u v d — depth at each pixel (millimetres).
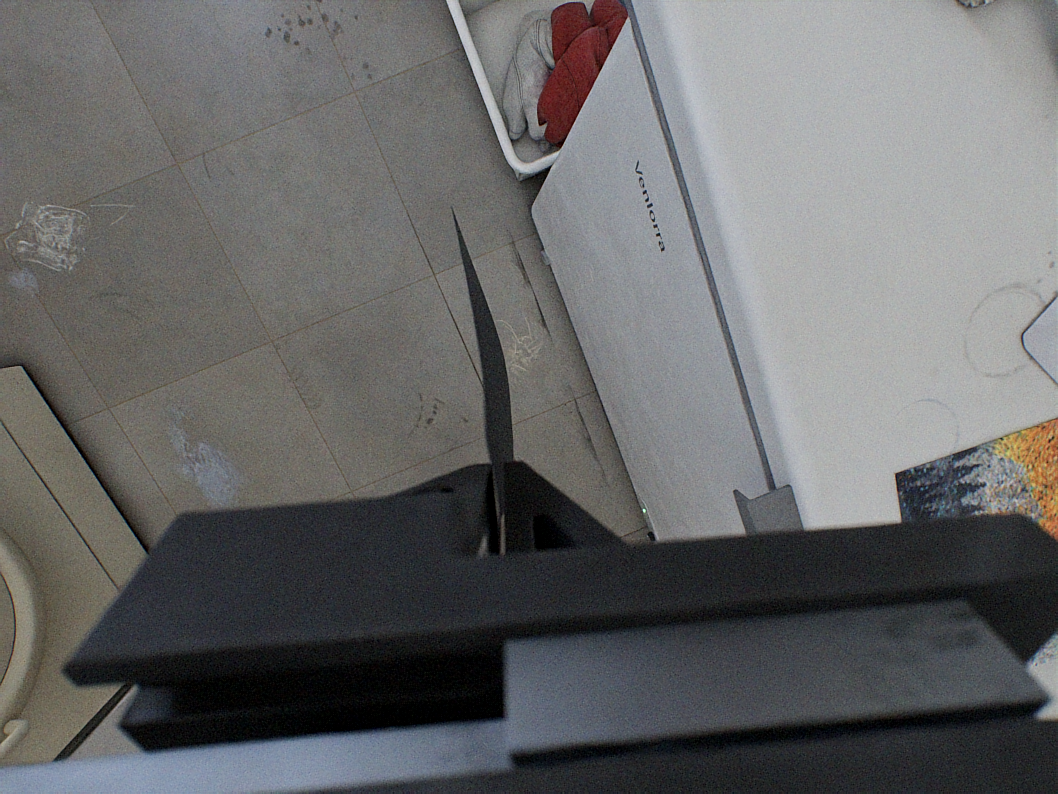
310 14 966
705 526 652
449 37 997
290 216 1040
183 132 988
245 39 965
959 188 297
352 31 979
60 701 861
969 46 280
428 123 1027
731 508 512
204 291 1055
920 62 279
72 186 990
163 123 982
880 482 335
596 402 1190
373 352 1115
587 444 1211
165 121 981
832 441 325
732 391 389
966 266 308
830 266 299
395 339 1114
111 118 972
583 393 1182
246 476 1148
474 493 75
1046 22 281
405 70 1002
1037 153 296
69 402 1077
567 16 889
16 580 831
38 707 827
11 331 1036
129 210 1009
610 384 930
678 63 275
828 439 324
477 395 1159
